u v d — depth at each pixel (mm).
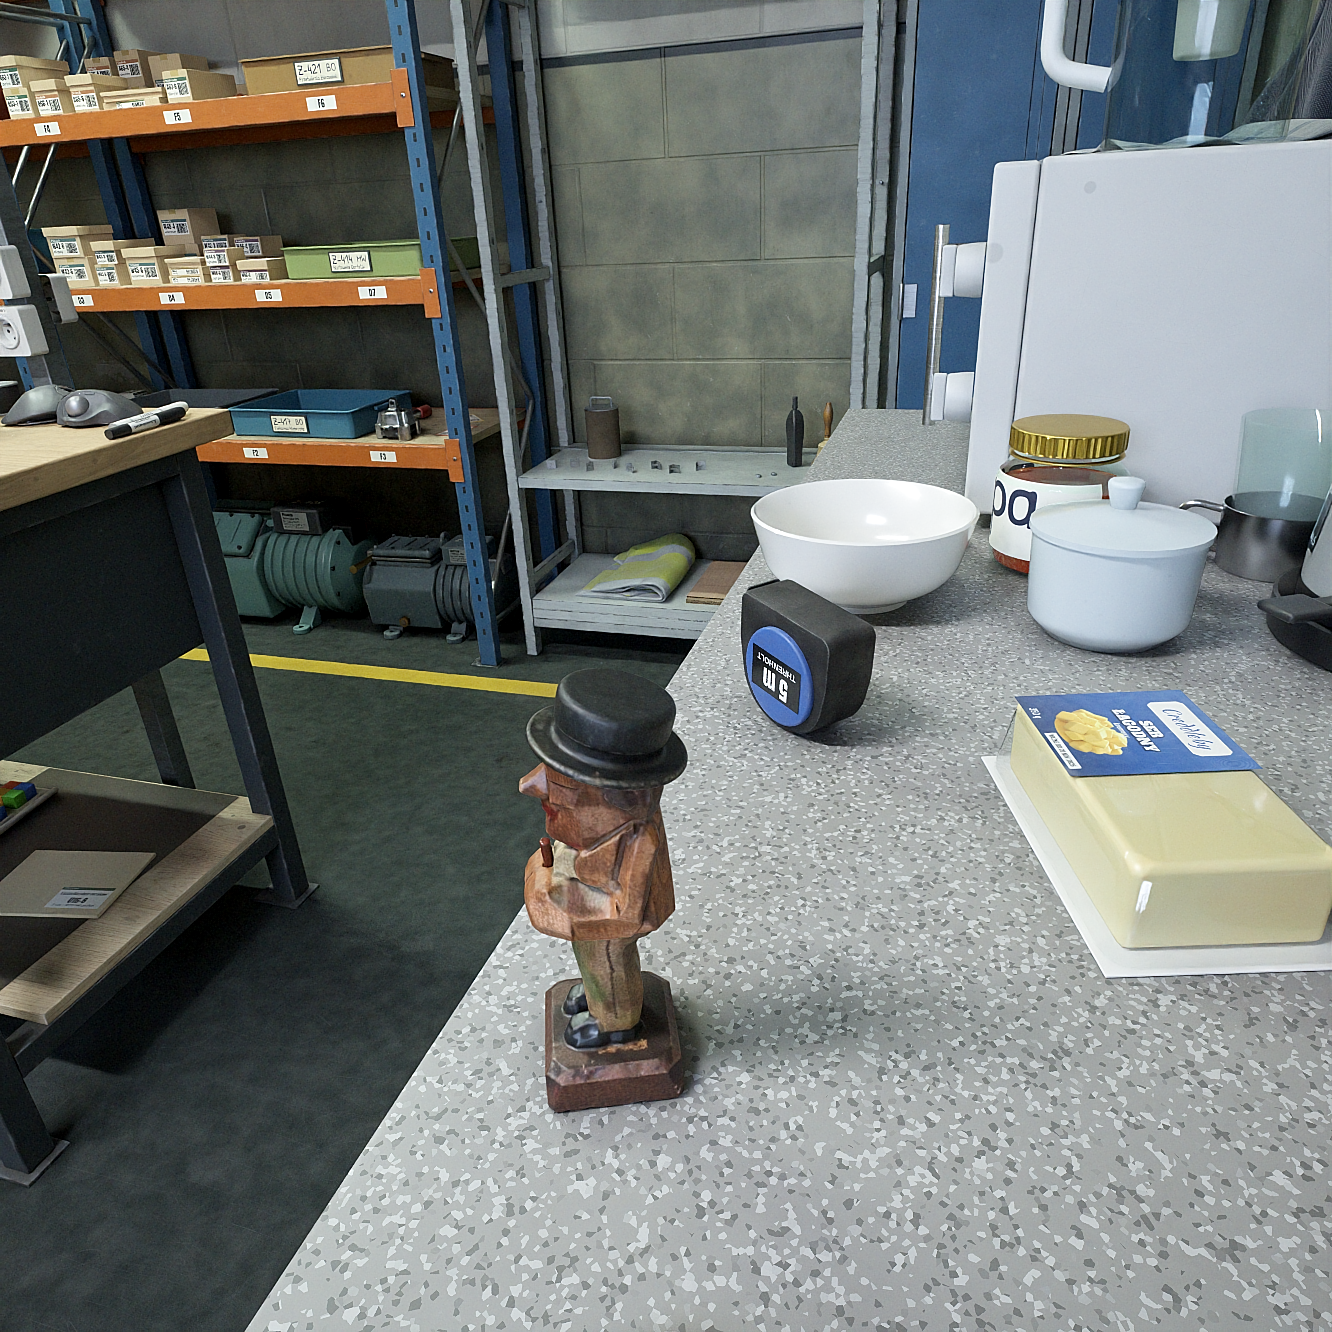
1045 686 541
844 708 486
